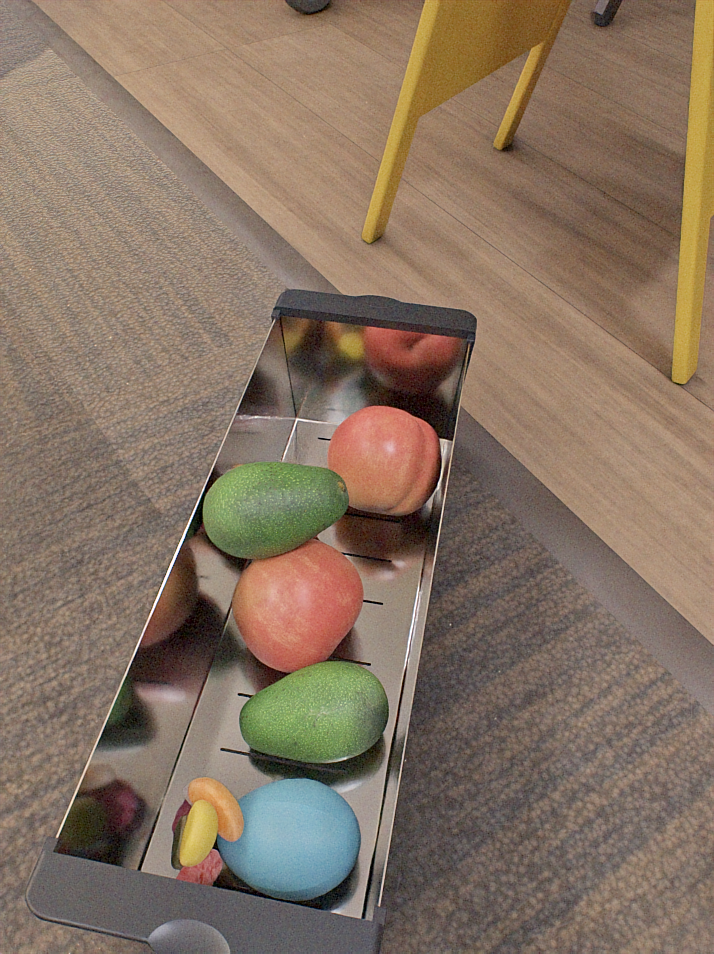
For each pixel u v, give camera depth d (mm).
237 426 520
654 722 496
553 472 631
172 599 442
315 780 466
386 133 998
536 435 657
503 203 893
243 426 532
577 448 648
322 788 416
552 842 449
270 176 927
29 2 1272
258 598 464
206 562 489
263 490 443
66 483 619
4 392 685
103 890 326
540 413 674
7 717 494
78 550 577
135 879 329
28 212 872
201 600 487
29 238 839
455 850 446
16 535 586
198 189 903
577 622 542
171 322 749
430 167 944
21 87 1074
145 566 569
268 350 569
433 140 987
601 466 635
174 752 468
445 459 561
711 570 571
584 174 936
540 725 494
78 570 566
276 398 600
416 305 581
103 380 696
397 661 517
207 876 393
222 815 396
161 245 832
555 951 414
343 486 460
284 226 858
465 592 557
